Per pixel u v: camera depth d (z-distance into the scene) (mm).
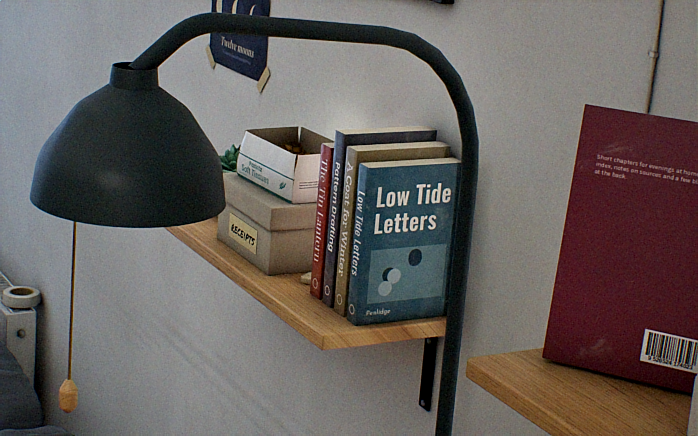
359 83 1993
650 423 1282
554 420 1283
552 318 1397
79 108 1316
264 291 1840
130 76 1310
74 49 3012
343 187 1762
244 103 2314
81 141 1290
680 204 1350
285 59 2183
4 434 2369
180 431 2606
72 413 3130
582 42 1570
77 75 3003
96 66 2902
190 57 2492
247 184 1968
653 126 1360
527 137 1664
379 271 1739
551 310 1397
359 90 1994
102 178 1271
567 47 1593
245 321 2347
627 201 1369
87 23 2936
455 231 1658
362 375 2022
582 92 1574
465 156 1629
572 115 1591
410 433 1917
